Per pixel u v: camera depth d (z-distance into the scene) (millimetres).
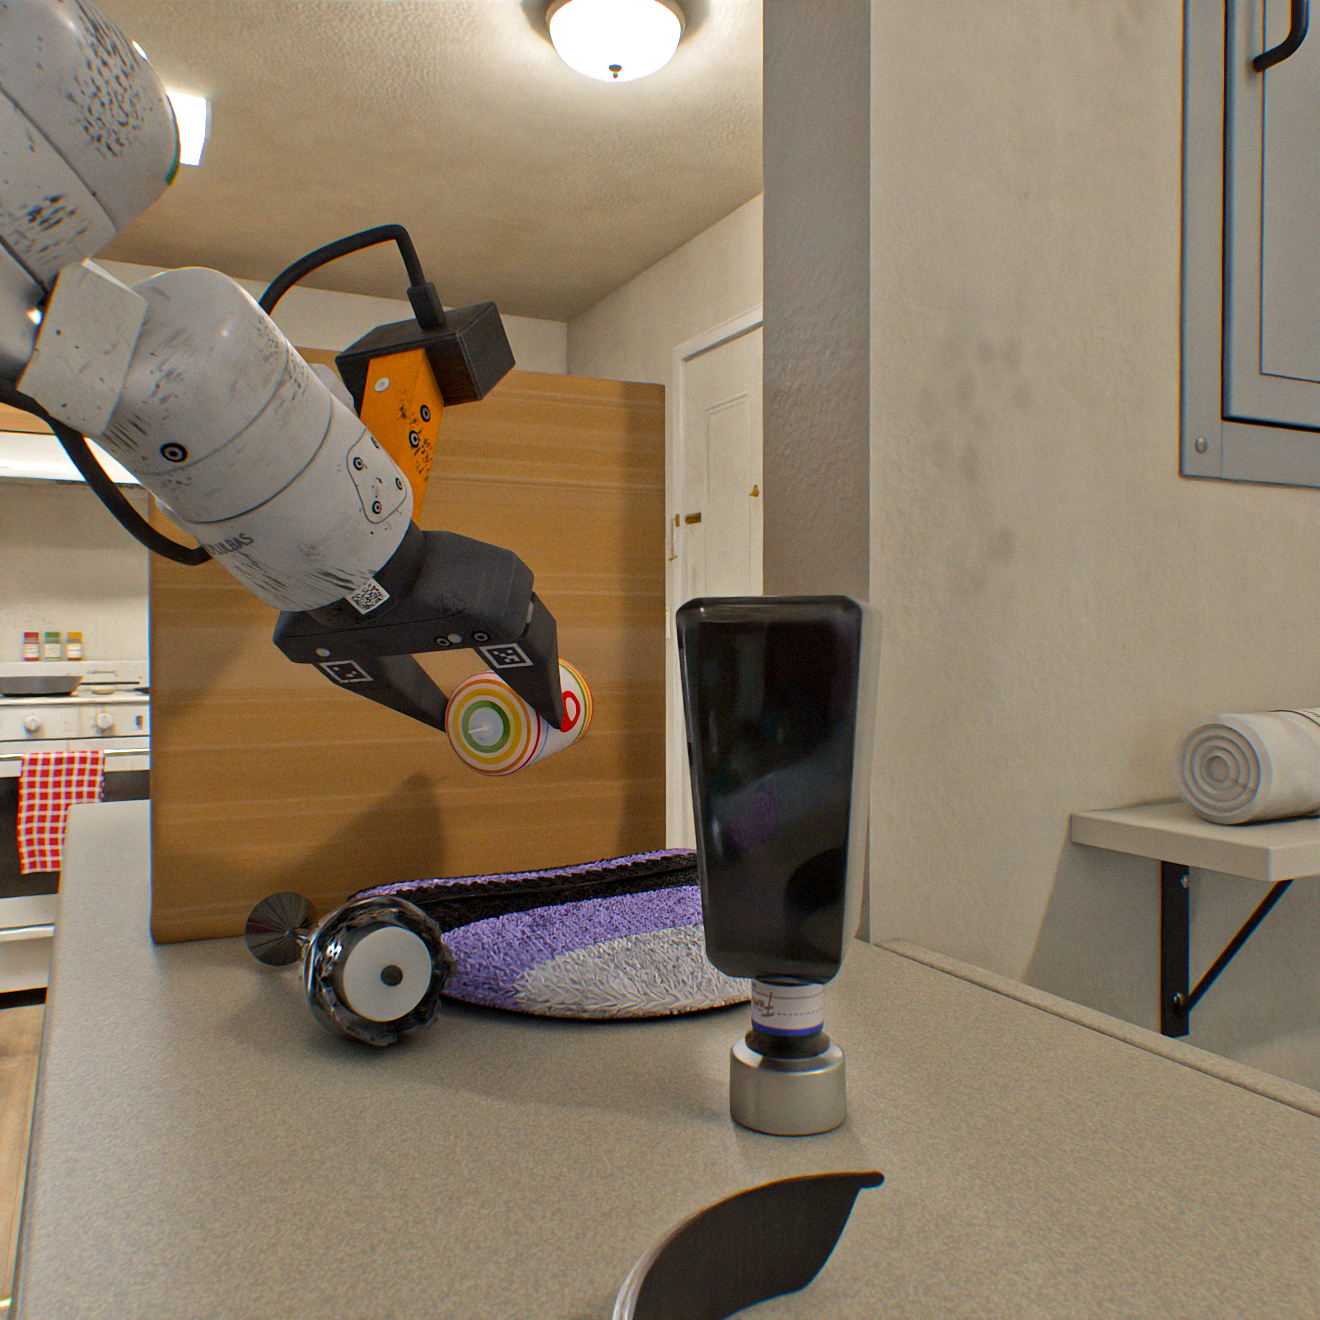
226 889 631
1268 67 738
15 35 284
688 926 529
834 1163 358
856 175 628
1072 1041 466
